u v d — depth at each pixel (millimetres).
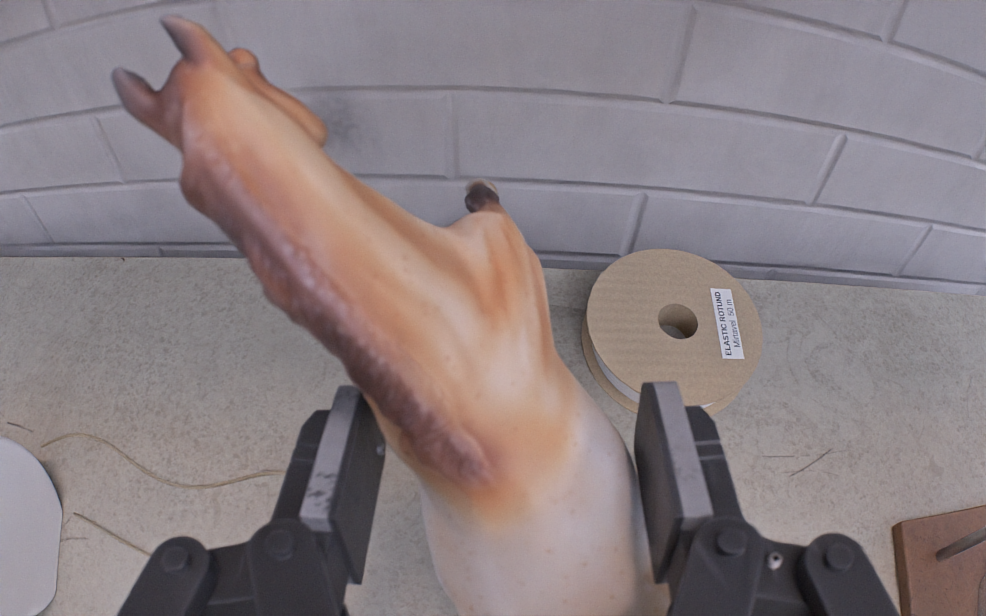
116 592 277
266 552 91
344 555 105
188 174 79
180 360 364
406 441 105
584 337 381
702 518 97
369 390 98
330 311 87
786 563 90
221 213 81
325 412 126
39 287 393
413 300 97
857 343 385
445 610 290
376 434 131
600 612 112
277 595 84
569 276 409
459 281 110
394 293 94
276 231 82
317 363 368
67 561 282
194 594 83
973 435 342
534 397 113
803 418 353
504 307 116
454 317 104
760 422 352
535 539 113
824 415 354
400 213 108
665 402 119
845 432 347
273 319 384
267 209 82
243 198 80
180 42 82
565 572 113
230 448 334
